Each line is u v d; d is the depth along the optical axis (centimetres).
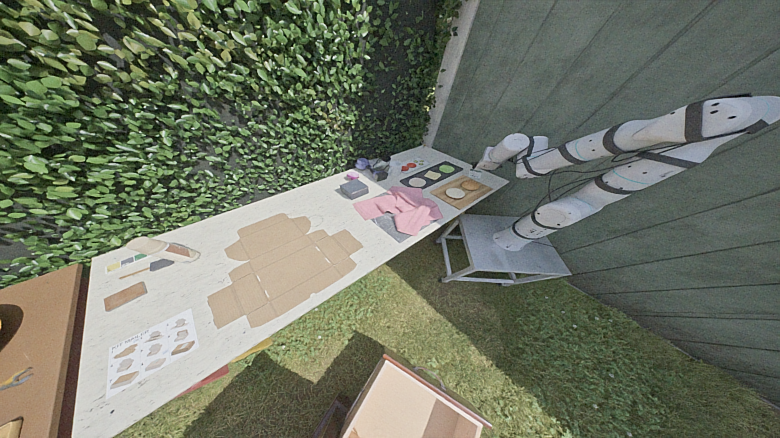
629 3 55.0
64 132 47.4
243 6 47.7
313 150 95.9
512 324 114.8
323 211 92.2
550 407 91.1
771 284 69.5
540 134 90.8
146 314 58.2
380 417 78.7
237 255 73.4
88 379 47.5
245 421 85.4
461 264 145.2
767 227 62.3
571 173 91.9
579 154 56.6
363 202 97.2
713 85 53.9
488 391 93.1
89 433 41.4
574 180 93.1
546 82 77.9
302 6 56.3
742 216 64.5
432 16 82.7
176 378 48.0
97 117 51.3
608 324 115.5
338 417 77.0
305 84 74.3
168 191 75.1
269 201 96.3
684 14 50.6
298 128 86.3
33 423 42.2
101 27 42.2
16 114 41.3
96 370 48.7
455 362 100.4
